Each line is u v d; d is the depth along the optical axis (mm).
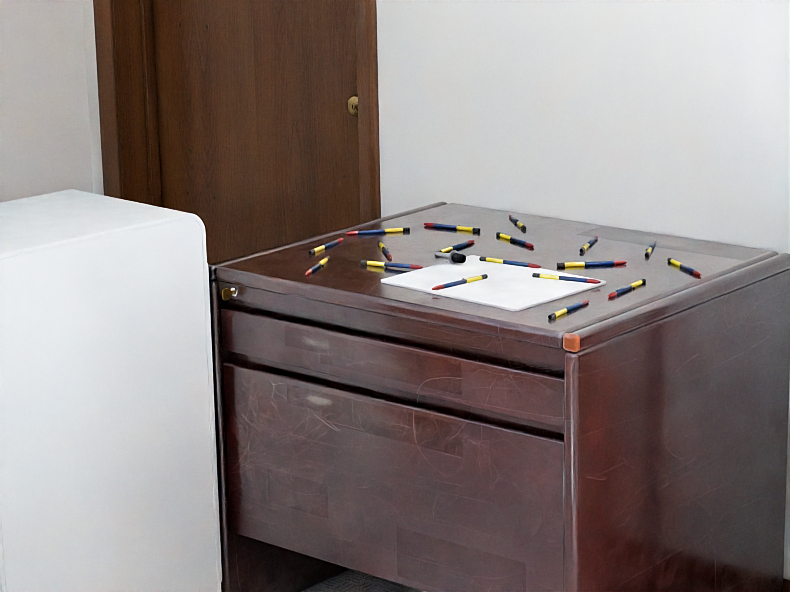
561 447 3449
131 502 3838
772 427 3951
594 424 3448
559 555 3502
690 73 4026
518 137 4338
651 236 4080
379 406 3707
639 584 3644
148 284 3781
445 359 3579
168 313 3828
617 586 3586
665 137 4096
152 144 5241
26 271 3572
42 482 3675
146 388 3819
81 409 3713
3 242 3612
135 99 5186
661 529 3676
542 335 3412
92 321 3699
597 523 3503
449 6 4387
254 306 3899
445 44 4416
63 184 5196
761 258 3888
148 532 3881
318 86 4855
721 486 3827
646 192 4153
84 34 5175
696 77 4019
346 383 3781
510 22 4289
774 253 3926
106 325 3724
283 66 4916
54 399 3664
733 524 3886
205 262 3875
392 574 3775
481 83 4373
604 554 3536
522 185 4358
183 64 5141
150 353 3812
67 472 3713
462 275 3772
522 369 3477
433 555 3696
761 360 3876
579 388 3396
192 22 5089
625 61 4121
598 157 4213
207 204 5190
